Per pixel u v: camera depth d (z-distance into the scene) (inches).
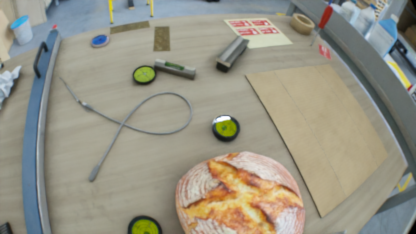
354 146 19.00
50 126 15.59
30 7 66.04
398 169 18.14
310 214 14.50
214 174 11.86
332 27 30.92
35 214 9.92
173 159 16.01
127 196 13.74
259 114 19.74
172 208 13.81
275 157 17.31
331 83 24.49
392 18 19.75
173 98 19.37
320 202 15.00
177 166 15.73
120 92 18.93
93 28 74.94
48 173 13.20
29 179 11.25
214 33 26.51
